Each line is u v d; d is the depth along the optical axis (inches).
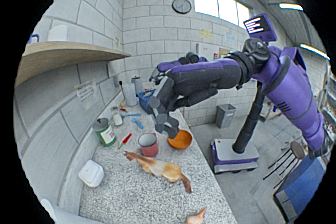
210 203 8.50
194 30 44.65
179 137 19.46
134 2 28.55
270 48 14.93
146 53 46.57
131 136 20.48
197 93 10.26
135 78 40.07
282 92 5.06
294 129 55.27
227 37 49.03
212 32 46.51
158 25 39.88
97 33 16.27
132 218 6.43
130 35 39.22
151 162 9.99
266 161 39.84
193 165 14.33
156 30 41.18
